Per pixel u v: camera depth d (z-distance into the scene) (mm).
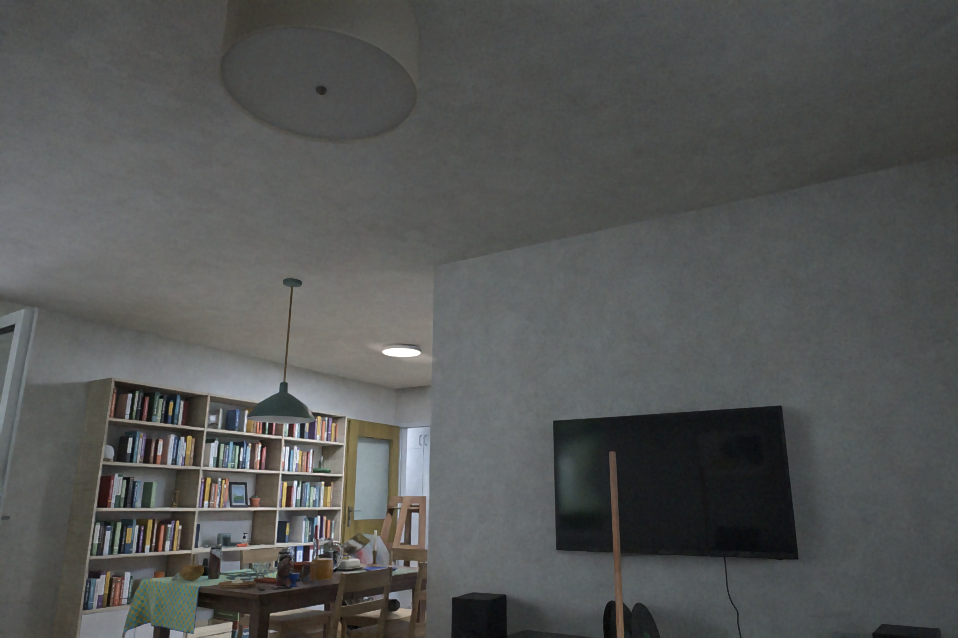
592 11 1753
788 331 2633
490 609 2734
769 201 2790
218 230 3199
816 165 2553
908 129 2295
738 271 2793
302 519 5944
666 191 2781
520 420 3182
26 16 1760
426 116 2243
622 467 2762
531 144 2418
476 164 2565
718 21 1784
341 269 3741
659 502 2649
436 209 2965
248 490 5786
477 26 1812
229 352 5844
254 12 1492
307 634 5761
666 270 2964
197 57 1937
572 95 2122
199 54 1924
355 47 1540
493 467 3201
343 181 2704
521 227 3158
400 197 2847
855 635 2277
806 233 2681
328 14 1475
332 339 5380
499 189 2771
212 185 2738
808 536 2432
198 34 1840
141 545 4624
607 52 1915
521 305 3327
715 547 2499
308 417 3659
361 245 3387
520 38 1859
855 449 2416
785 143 2397
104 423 4505
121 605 4448
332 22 1473
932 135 2331
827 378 2520
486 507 3172
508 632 2967
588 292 3145
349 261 3615
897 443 2350
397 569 3979
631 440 2768
